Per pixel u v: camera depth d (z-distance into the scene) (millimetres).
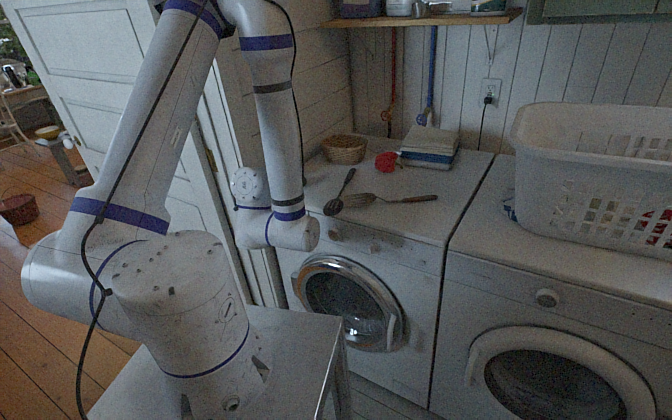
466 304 1085
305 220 957
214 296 507
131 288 474
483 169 1336
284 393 634
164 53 668
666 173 749
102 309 523
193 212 1531
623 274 850
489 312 1054
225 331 545
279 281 1595
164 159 655
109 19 1158
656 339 826
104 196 584
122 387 672
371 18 1337
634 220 844
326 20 1466
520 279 935
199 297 486
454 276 1048
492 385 1173
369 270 1253
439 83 1520
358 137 1499
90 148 1822
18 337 2068
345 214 1166
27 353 1967
